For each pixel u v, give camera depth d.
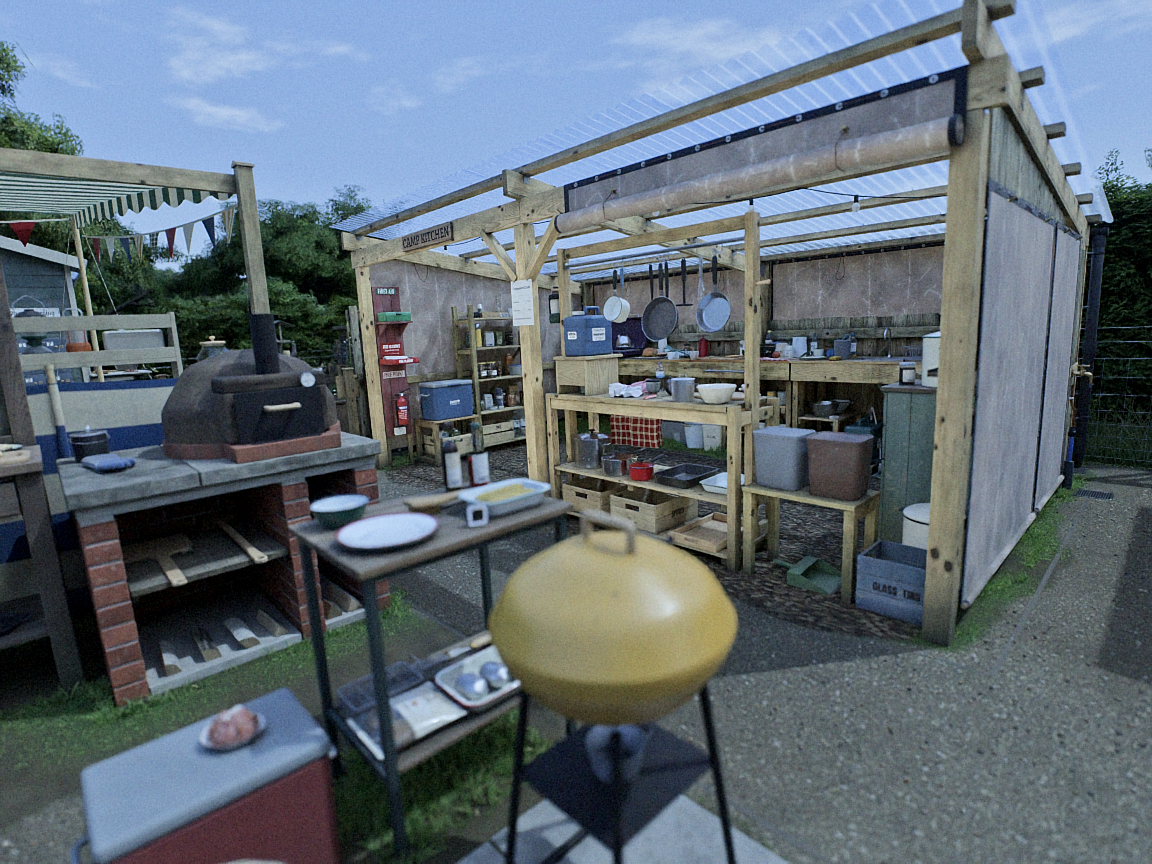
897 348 4.915
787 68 2.307
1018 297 2.442
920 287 4.748
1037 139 2.485
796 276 5.488
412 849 1.423
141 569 2.226
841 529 3.472
